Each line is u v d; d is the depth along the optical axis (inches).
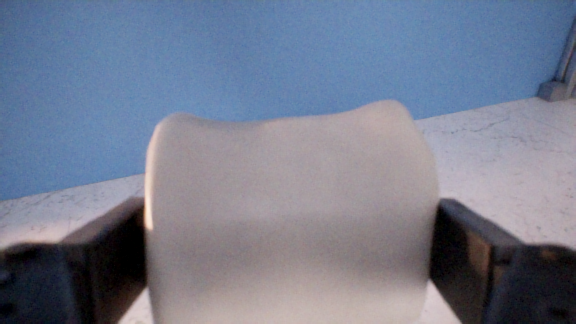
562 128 22.74
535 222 16.24
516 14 22.78
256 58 19.82
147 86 19.03
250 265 3.44
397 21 20.93
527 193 17.89
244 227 3.46
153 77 18.89
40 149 19.14
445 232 3.65
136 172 21.22
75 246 2.86
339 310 3.71
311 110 22.27
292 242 3.50
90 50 17.51
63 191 20.36
